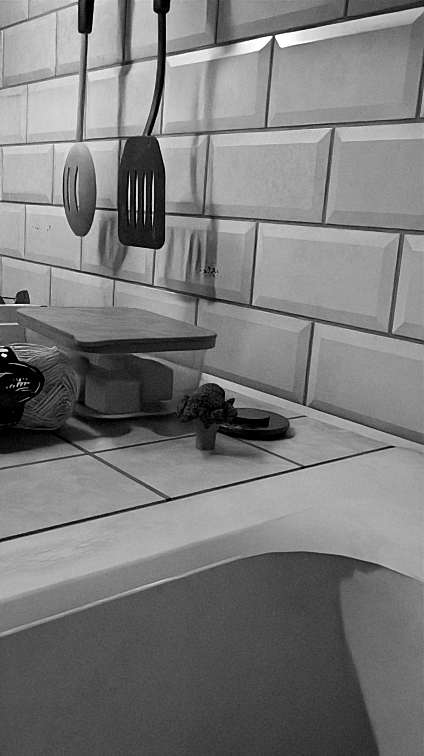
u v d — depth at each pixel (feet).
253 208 2.040
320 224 1.868
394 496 1.355
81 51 2.420
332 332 1.860
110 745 1.006
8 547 1.041
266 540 1.160
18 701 0.899
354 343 1.803
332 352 1.859
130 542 1.086
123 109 2.487
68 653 0.937
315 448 1.651
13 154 3.159
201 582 1.072
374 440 1.748
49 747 0.940
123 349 1.654
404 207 1.656
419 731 1.094
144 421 1.763
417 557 1.120
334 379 1.861
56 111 2.839
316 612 1.184
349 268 1.793
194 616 1.073
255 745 1.201
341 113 1.775
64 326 1.760
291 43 1.877
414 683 1.099
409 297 1.668
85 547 1.060
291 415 1.919
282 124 1.934
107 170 2.595
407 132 1.638
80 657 0.950
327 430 1.804
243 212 2.077
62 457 1.468
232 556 1.113
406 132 1.640
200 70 2.160
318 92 1.823
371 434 1.771
